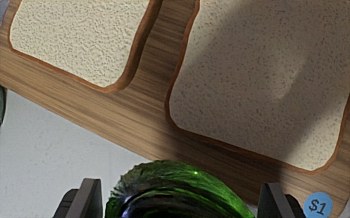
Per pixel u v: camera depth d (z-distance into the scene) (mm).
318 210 197
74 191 150
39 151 270
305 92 187
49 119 266
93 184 148
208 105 202
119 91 230
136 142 228
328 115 183
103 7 218
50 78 245
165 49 221
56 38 228
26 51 235
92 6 221
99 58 219
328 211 195
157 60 223
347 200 193
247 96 196
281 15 189
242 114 197
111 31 217
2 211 283
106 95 233
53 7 229
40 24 232
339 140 182
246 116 196
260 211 155
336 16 181
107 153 253
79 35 223
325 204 196
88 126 237
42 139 268
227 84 198
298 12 187
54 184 266
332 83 182
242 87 196
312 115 186
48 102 245
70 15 225
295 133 189
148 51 225
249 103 195
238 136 197
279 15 190
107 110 233
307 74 186
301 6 186
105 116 233
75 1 224
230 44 198
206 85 202
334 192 194
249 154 196
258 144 194
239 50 196
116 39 216
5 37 257
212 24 200
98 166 255
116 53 216
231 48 197
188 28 204
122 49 215
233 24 197
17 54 238
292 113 189
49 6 230
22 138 274
